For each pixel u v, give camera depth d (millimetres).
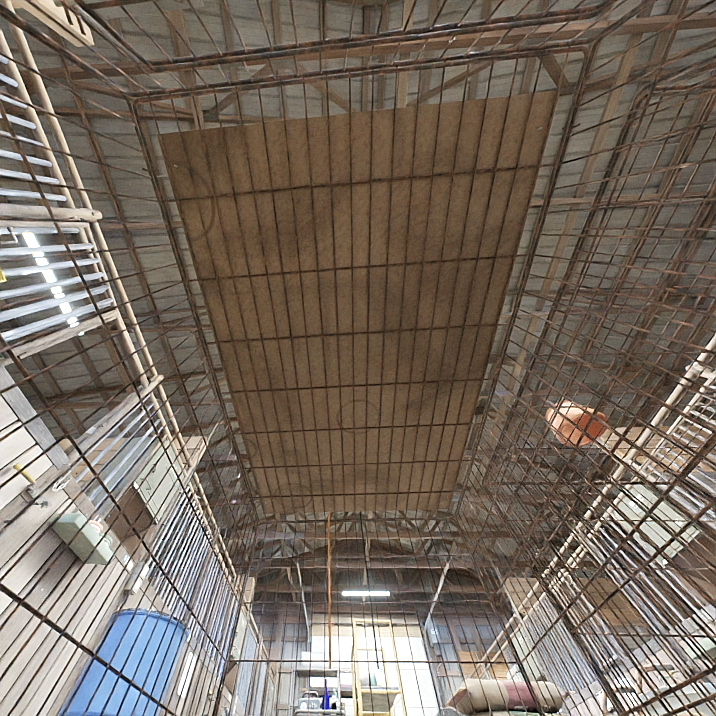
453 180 504
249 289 611
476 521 7322
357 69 431
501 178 501
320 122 468
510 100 449
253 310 635
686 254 3723
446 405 756
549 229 4108
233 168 503
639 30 2267
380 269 584
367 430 808
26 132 3216
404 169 498
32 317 4073
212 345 5066
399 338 657
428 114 460
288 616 7876
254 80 439
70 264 1525
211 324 655
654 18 2176
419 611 7615
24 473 1266
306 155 491
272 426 809
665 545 394
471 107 454
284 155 492
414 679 6561
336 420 792
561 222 4017
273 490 954
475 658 6838
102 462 3176
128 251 4050
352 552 9376
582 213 3898
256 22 3382
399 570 8818
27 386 4474
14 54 2965
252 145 486
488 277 587
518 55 419
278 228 550
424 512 7898
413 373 709
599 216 3856
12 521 264
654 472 2690
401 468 884
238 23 3339
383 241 557
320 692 6130
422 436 815
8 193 1354
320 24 3527
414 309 625
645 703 392
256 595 8434
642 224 3726
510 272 576
